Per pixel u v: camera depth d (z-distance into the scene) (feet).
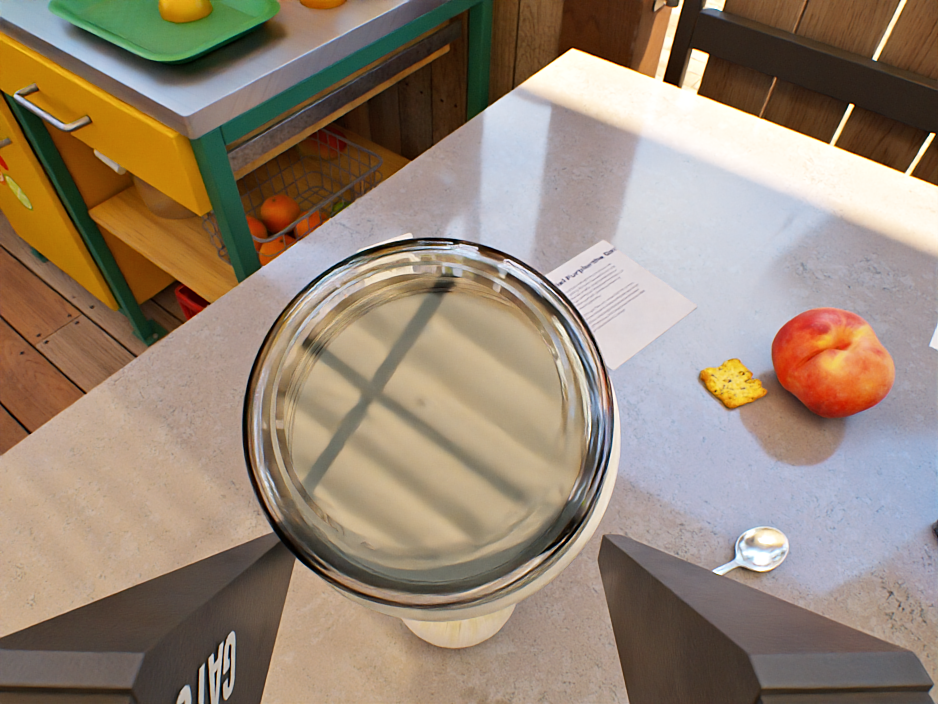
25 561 1.563
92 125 3.023
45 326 5.465
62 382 5.106
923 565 1.599
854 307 2.151
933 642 1.483
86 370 5.184
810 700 0.296
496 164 2.605
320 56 2.856
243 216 2.950
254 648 0.476
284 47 2.813
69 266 5.139
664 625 0.427
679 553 1.611
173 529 1.624
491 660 1.448
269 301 2.116
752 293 2.182
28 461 1.733
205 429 1.809
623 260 2.267
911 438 1.833
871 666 0.304
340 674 1.423
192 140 2.618
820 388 1.722
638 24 3.396
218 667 0.396
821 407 1.756
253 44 2.826
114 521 1.633
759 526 1.659
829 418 1.871
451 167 2.587
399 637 1.475
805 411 1.885
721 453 1.792
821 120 3.396
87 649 0.301
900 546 1.630
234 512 1.656
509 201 2.460
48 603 1.502
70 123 2.937
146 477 1.712
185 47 2.782
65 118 3.187
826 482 1.741
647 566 0.478
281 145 3.100
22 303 5.624
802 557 1.609
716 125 2.818
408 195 2.471
